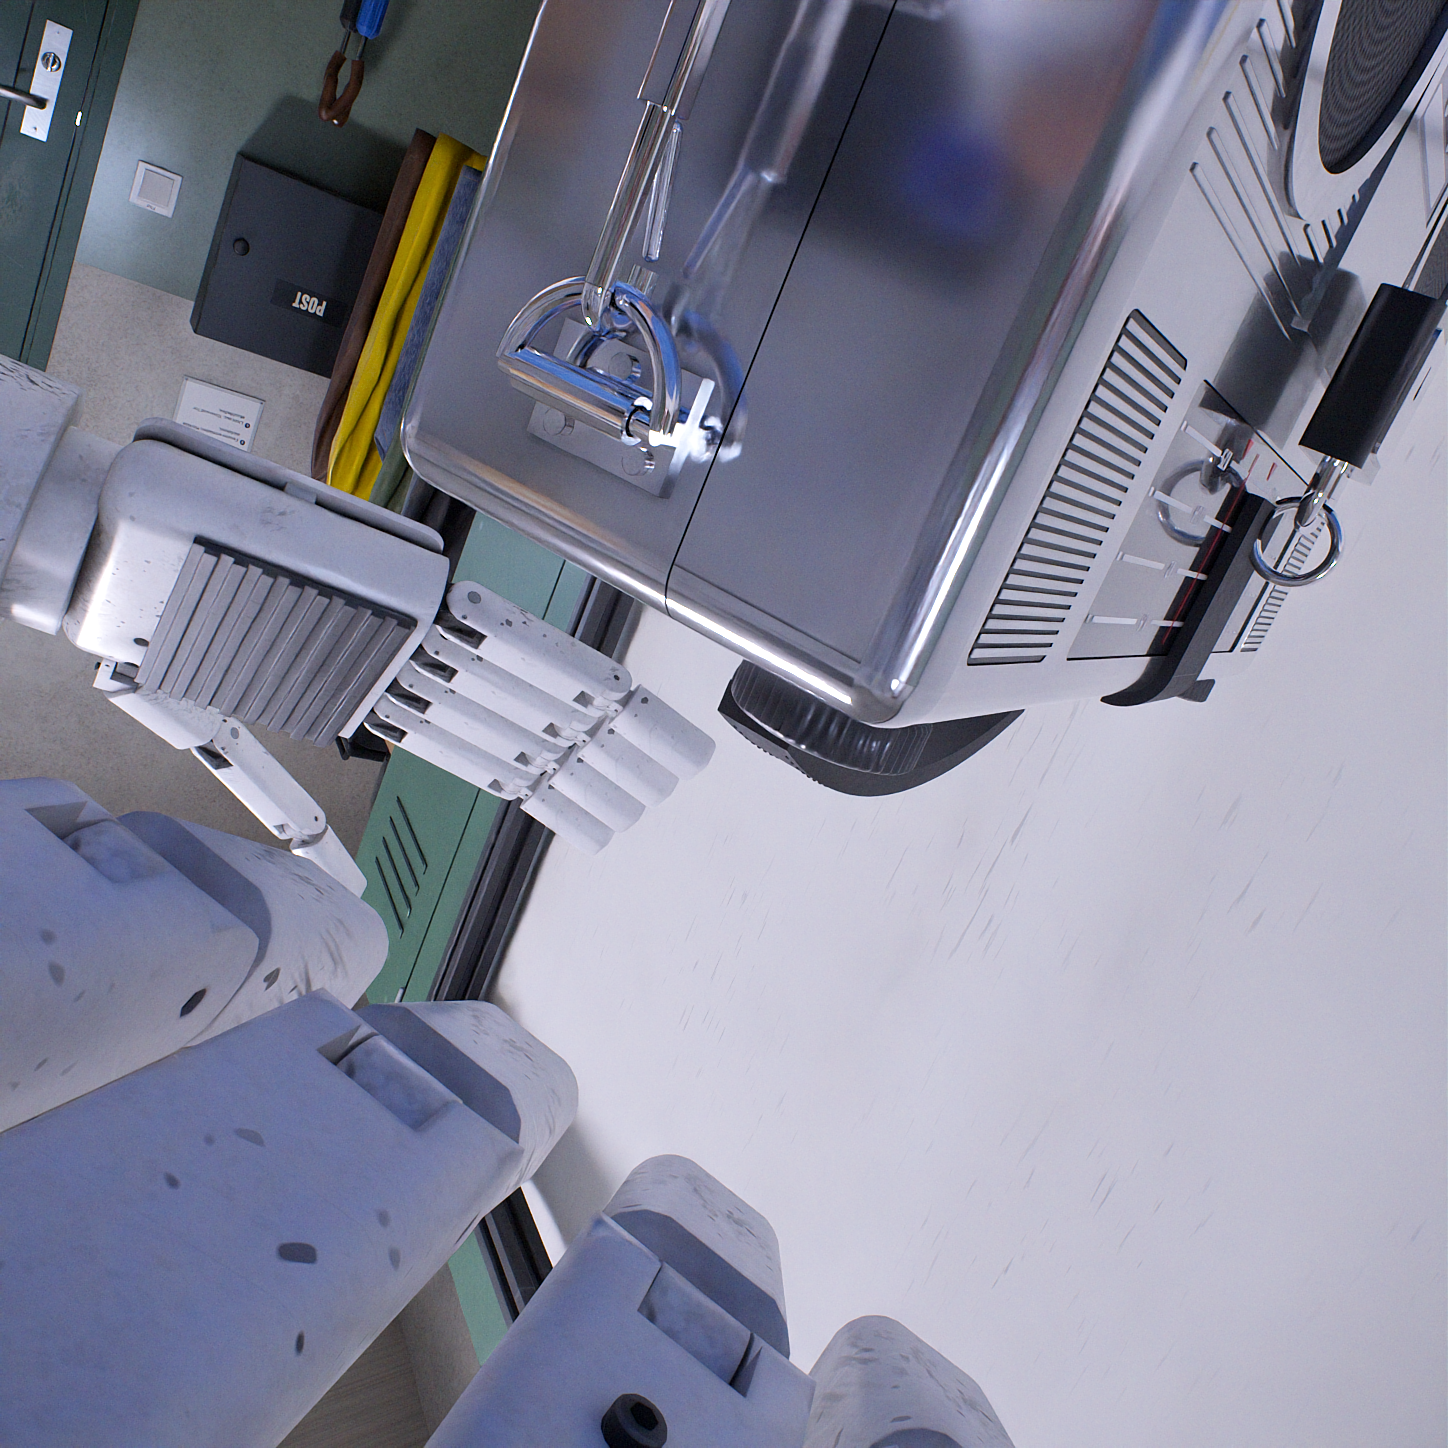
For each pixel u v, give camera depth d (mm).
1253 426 194
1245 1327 441
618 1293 60
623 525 143
